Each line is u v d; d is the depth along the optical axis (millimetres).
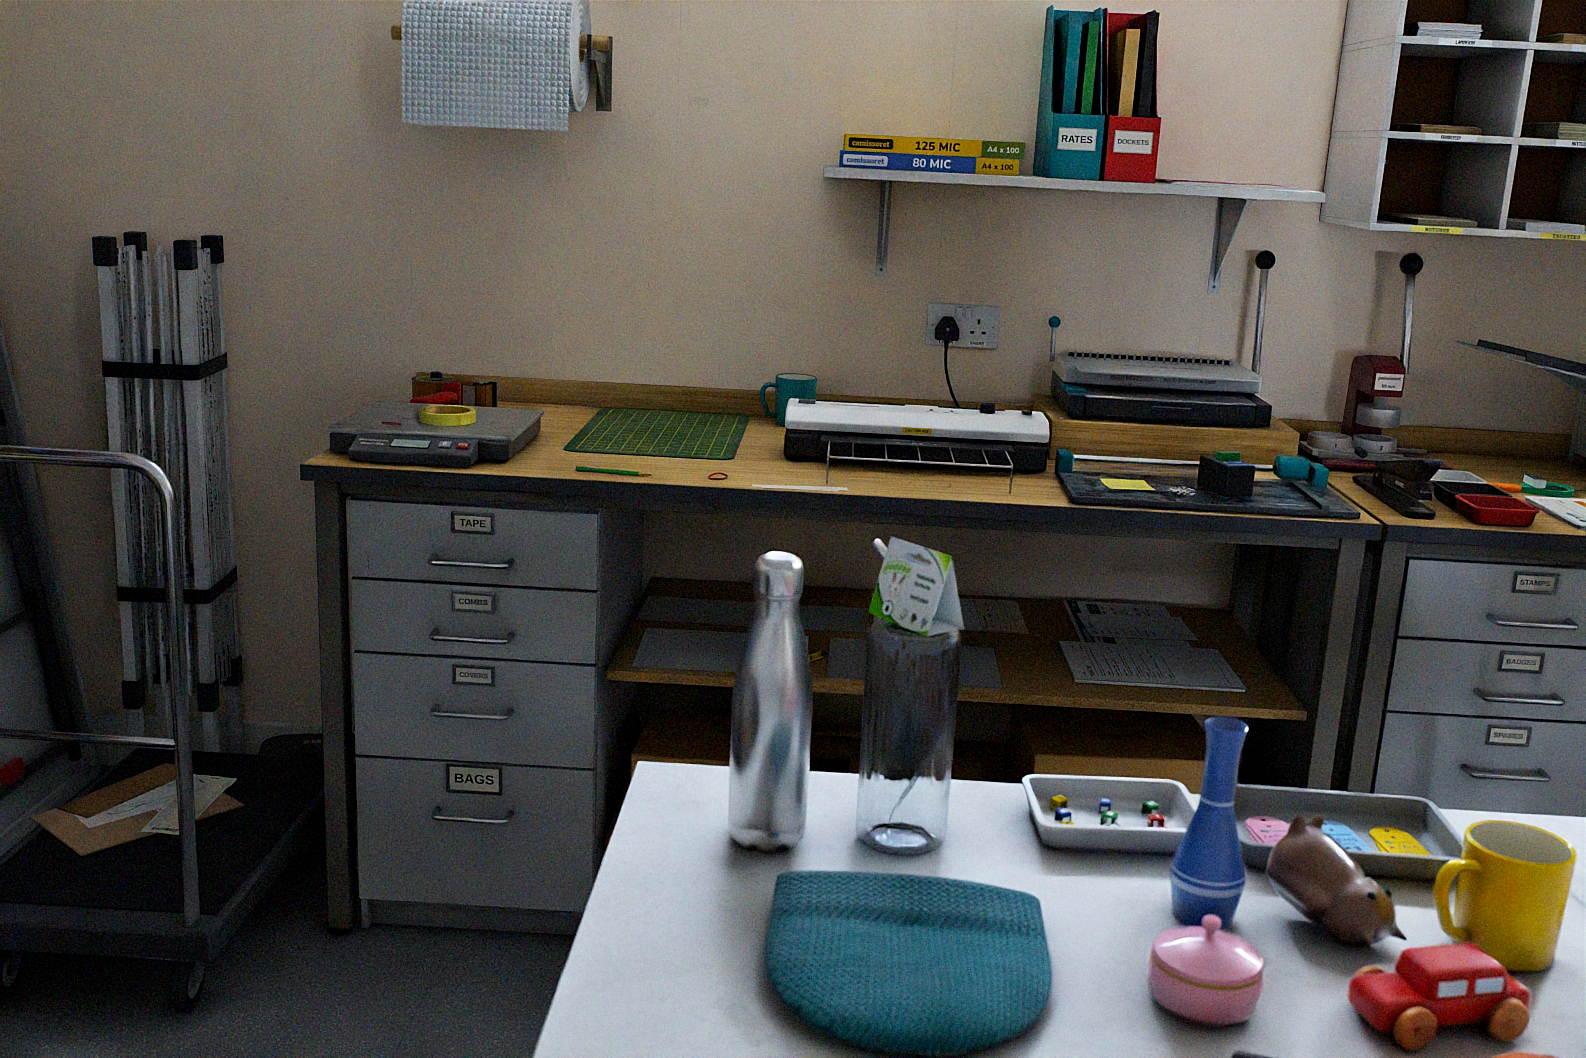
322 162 3040
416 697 2610
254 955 2638
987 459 2665
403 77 2733
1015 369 3094
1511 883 1183
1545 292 3020
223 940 2431
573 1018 1077
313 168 3043
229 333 3132
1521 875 1179
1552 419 3081
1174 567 3185
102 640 3309
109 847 2631
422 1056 2377
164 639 3089
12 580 3098
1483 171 2779
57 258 3106
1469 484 2635
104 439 3197
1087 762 2677
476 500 2519
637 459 2631
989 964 1127
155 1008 2468
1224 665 2790
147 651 3086
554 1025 1068
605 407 3107
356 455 2491
